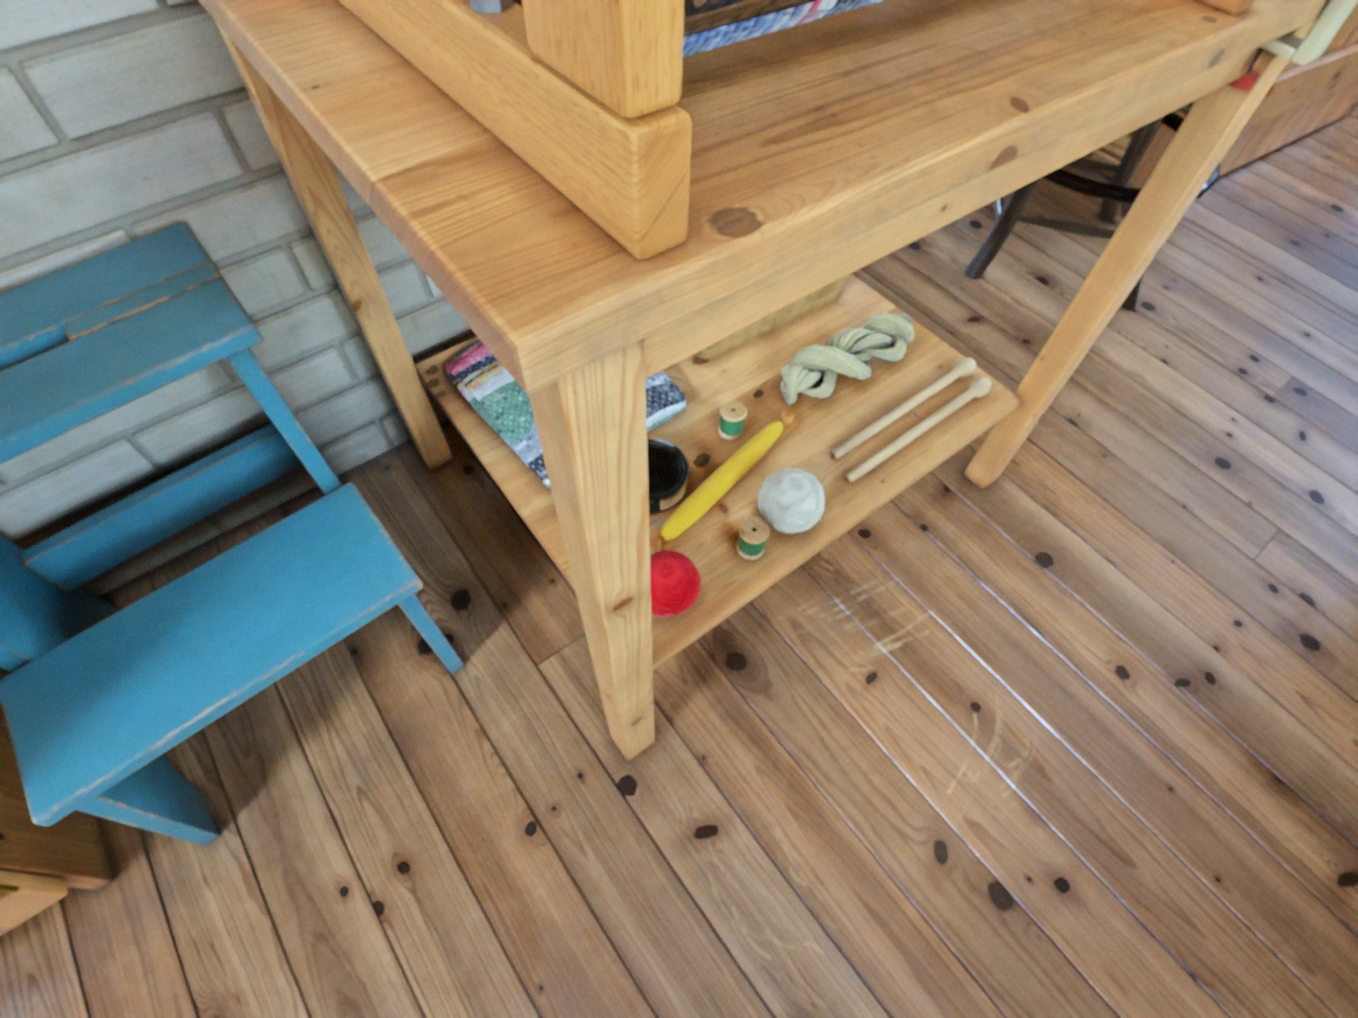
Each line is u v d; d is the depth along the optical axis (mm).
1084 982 666
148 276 567
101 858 692
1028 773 784
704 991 657
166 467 808
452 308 915
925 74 315
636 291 219
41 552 689
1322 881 720
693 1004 650
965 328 1226
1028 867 727
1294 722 824
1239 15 386
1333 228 1476
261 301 745
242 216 672
